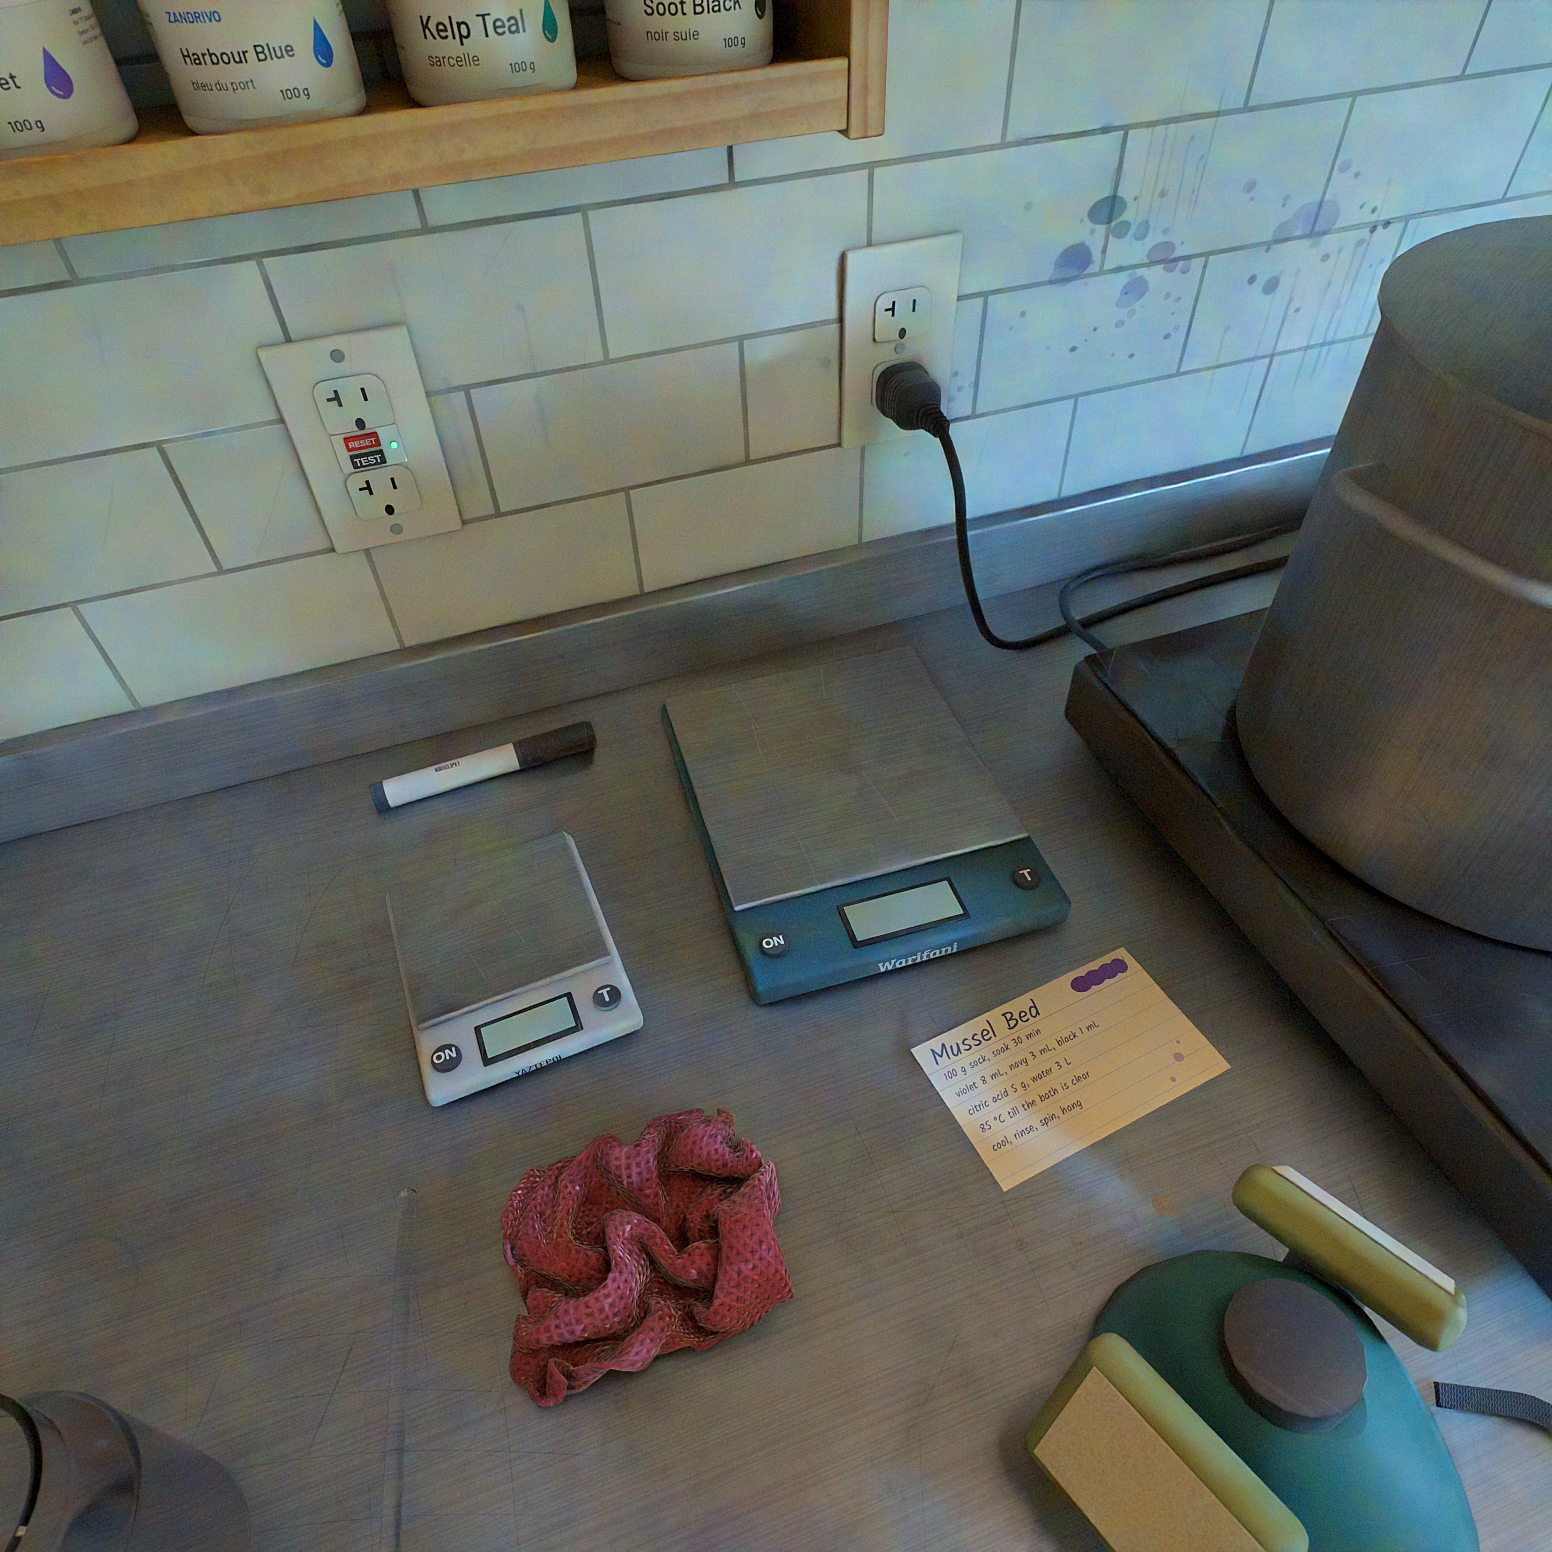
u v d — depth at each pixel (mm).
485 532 587
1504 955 439
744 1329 391
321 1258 429
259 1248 433
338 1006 516
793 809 563
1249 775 519
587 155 385
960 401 634
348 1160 459
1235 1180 438
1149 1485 313
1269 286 653
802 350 577
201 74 351
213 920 557
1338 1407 309
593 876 569
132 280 451
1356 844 458
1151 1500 312
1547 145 651
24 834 603
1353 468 373
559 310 519
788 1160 451
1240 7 530
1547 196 678
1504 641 367
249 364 489
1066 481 705
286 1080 488
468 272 493
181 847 595
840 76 395
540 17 372
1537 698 369
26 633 539
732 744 601
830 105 401
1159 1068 475
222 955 540
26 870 587
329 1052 498
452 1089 466
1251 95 564
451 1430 384
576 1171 439
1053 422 668
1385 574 400
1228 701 559
